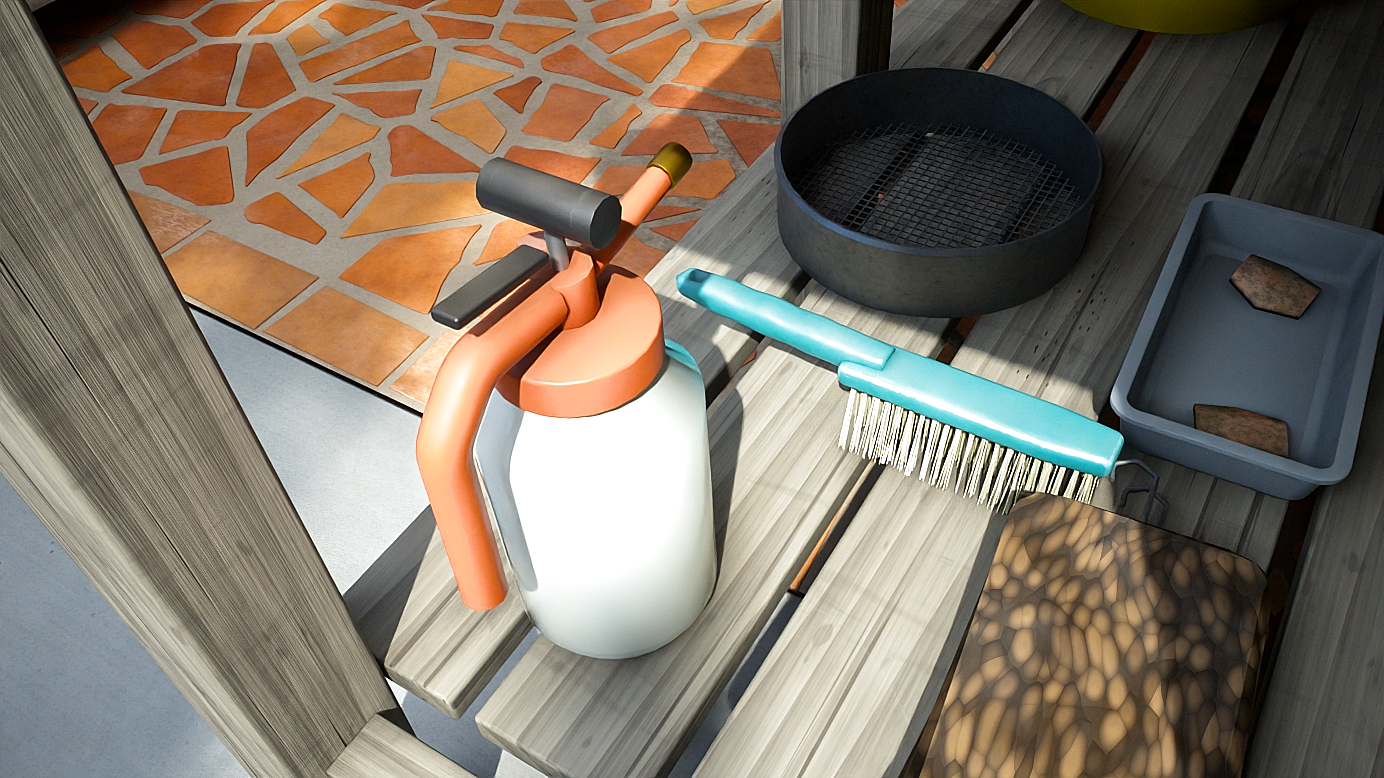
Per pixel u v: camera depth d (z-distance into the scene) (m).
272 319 1.172
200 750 0.830
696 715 0.561
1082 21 1.016
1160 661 0.512
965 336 1.093
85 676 0.880
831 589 0.605
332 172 1.355
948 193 0.831
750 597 0.604
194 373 0.407
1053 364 0.714
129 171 1.384
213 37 1.619
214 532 0.444
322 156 1.381
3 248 0.328
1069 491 0.606
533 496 0.476
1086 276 0.772
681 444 0.483
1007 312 0.751
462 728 0.830
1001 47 1.444
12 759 0.834
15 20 0.308
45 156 0.329
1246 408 0.674
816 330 0.647
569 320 0.452
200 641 0.459
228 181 1.355
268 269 1.229
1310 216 0.741
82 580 0.946
